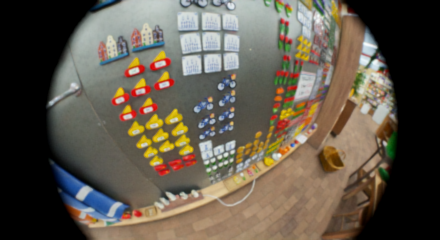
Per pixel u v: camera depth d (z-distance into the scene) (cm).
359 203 48.3
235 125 47.5
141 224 67.6
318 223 58.6
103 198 27.7
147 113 27.1
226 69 30.4
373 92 203.5
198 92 31.4
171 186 52.2
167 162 41.1
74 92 10.6
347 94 77.3
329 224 52.0
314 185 96.7
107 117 20.6
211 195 67.4
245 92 39.7
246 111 45.8
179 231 70.3
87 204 18.5
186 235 67.9
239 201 98.3
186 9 16.0
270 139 74.4
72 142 14.9
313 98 80.2
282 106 58.0
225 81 32.6
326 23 33.3
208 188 71.8
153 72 22.2
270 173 122.4
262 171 81.0
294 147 98.2
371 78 194.9
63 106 9.9
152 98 25.7
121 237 47.3
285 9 23.2
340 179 89.8
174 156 41.1
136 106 24.3
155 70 22.2
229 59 28.8
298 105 67.9
